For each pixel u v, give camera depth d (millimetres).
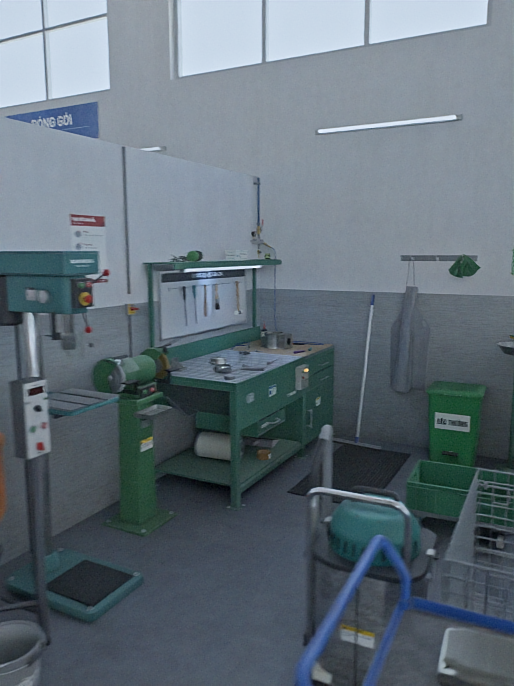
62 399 2824
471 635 1325
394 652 1332
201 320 4783
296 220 5404
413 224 4912
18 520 3295
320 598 2146
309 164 5272
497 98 4488
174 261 4163
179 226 4454
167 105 5894
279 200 5457
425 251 4895
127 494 3652
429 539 2215
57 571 3066
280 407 4412
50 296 2710
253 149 5512
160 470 4235
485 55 4487
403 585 1487
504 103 4470
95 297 3712
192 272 4620
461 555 2034
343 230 5205
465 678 1215
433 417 4610
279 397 4384
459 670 1236
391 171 4938
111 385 3403
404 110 4822
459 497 3422
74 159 3478
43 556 2510
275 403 4329
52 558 3067
